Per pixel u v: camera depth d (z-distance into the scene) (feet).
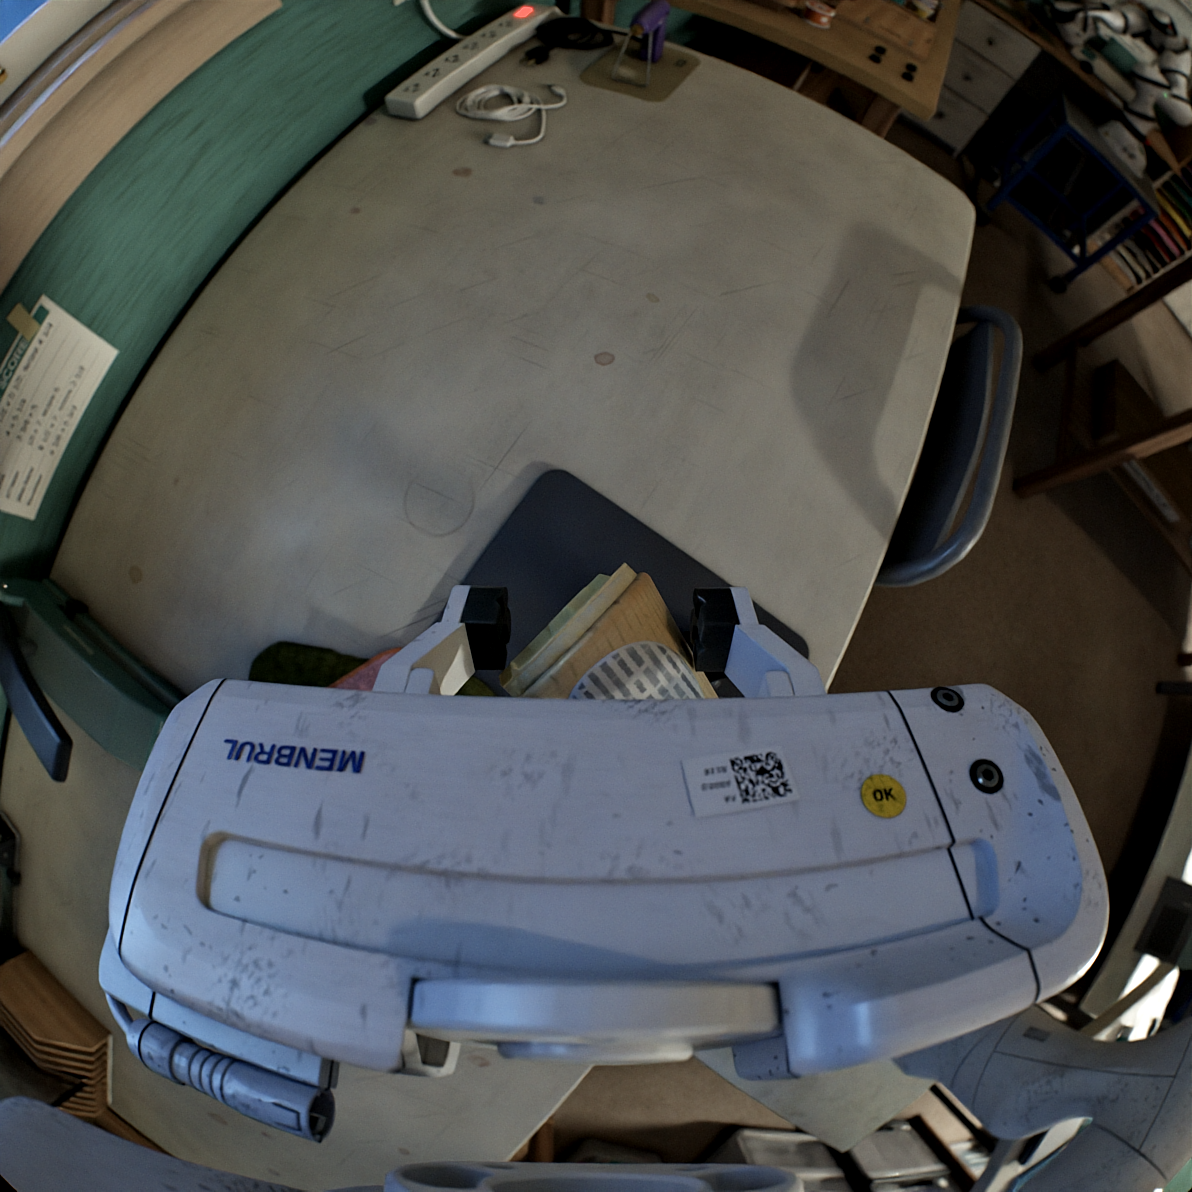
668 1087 3.433
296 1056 0.191
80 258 0.898
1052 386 4.450
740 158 1.629
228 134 1.108
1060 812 0.242
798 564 1.463
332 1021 0.183
